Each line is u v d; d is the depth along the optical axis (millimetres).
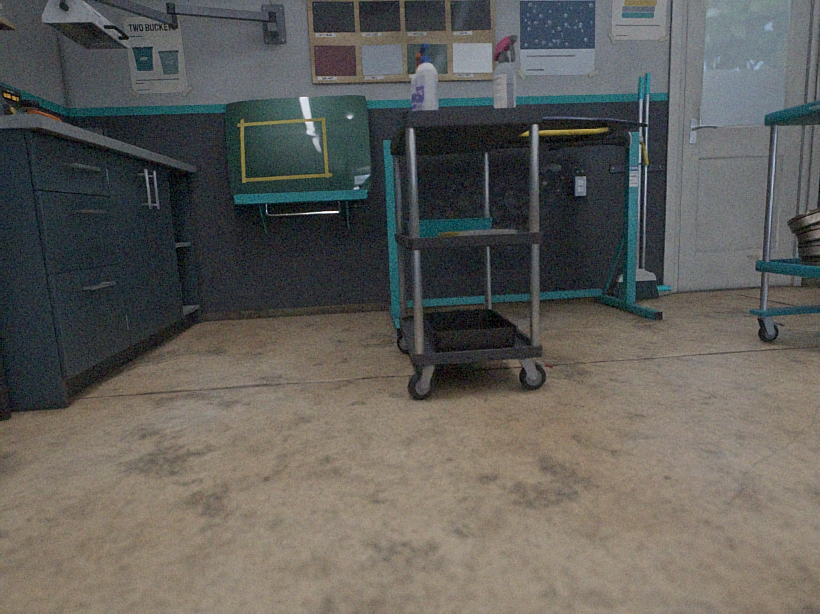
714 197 3378
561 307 3114
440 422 1448
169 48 2927
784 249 3475
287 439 1380
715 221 3404
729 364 1856
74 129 1747
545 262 3321
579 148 3229
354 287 3234
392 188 2668
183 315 2785
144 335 2286
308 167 2942
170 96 2968
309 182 2952
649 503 1005
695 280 3451
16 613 787
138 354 2377
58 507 1088
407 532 947
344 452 1287
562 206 3275
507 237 1551
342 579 830
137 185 2305
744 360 1895
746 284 3489
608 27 3132
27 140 1574
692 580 793
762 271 2059
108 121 2959
